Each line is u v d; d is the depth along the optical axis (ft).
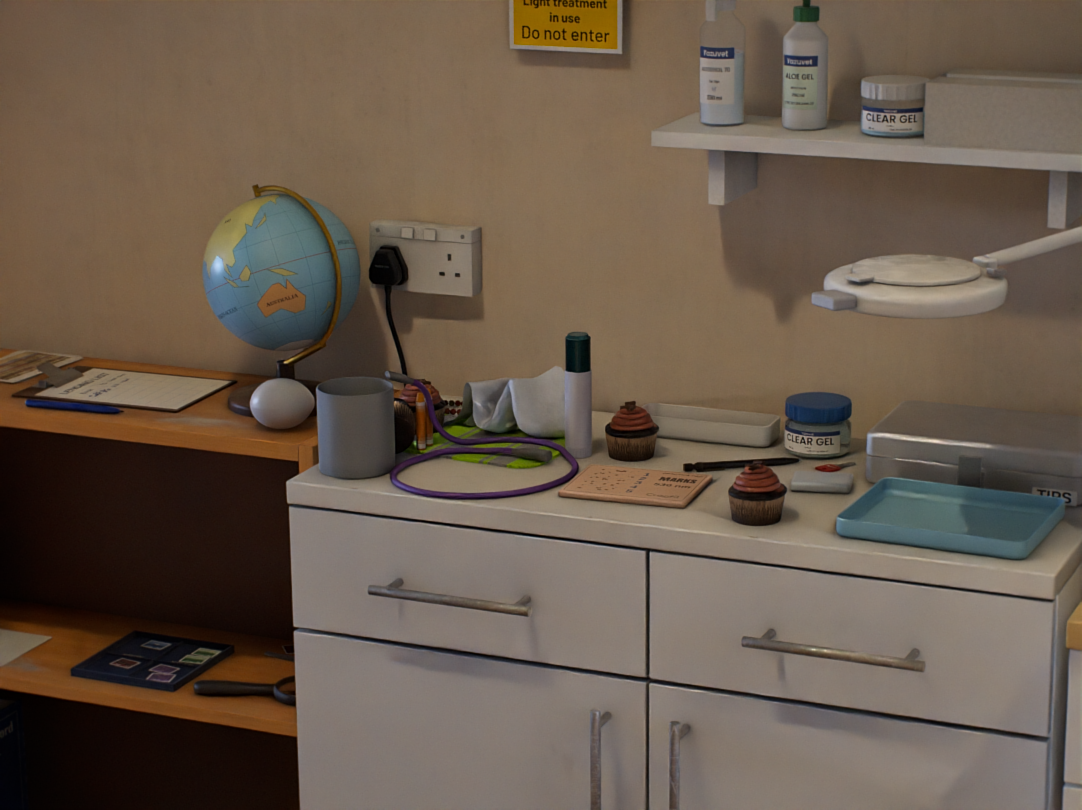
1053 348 10.140
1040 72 9.758
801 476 9.836
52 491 12.126
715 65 9.984
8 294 12.065
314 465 10.473
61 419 10.902
